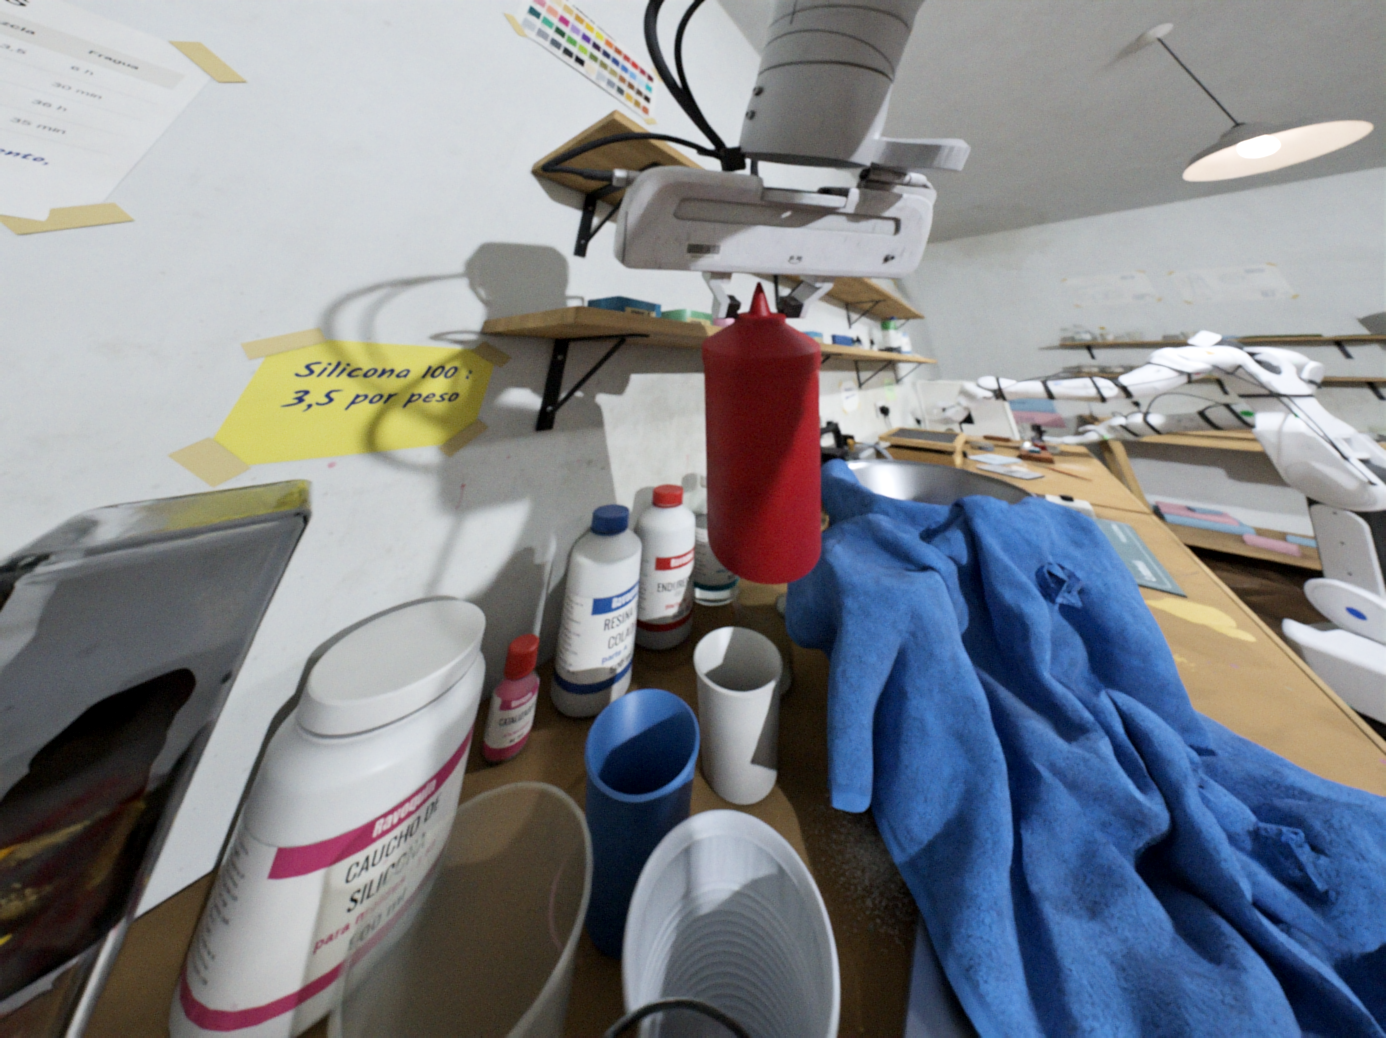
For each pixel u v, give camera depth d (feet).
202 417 0.810
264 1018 0.502
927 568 0.986
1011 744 0.750
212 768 0.711
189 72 0.932
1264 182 7.593
